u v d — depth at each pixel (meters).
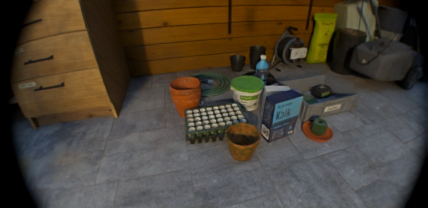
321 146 0.868
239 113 0.965
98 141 0.908
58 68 0.831
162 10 1.346
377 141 0.876
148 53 1.482
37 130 0.967
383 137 0.898
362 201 0.618
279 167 0.774
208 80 1.416
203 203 0.646
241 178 0.733
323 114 1.039
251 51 1.579
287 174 0.743
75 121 1.047
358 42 1.369
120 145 0.888
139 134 0.957
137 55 1.467
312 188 0.683
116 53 1.210
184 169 0.773
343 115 1.072
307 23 1.687
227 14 1.482
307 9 1.625
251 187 0.698
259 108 1.147
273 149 0.861
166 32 1.436
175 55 1.548
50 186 0.668
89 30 0.812
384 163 0.755
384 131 0.937
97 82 0.923
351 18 1.531
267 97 0.815
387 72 1.165
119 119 1.064
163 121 1.047
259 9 1.524
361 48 1.239
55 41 0.767
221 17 1.483
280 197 0.659
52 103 0.907
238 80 1.136
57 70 0.834
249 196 0.667
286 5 1.569
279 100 0.793
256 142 0.736
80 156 0.820
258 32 1.629
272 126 0.838
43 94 0.869
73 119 1.048
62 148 0.857
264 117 0.872
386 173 0.709
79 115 1.046
